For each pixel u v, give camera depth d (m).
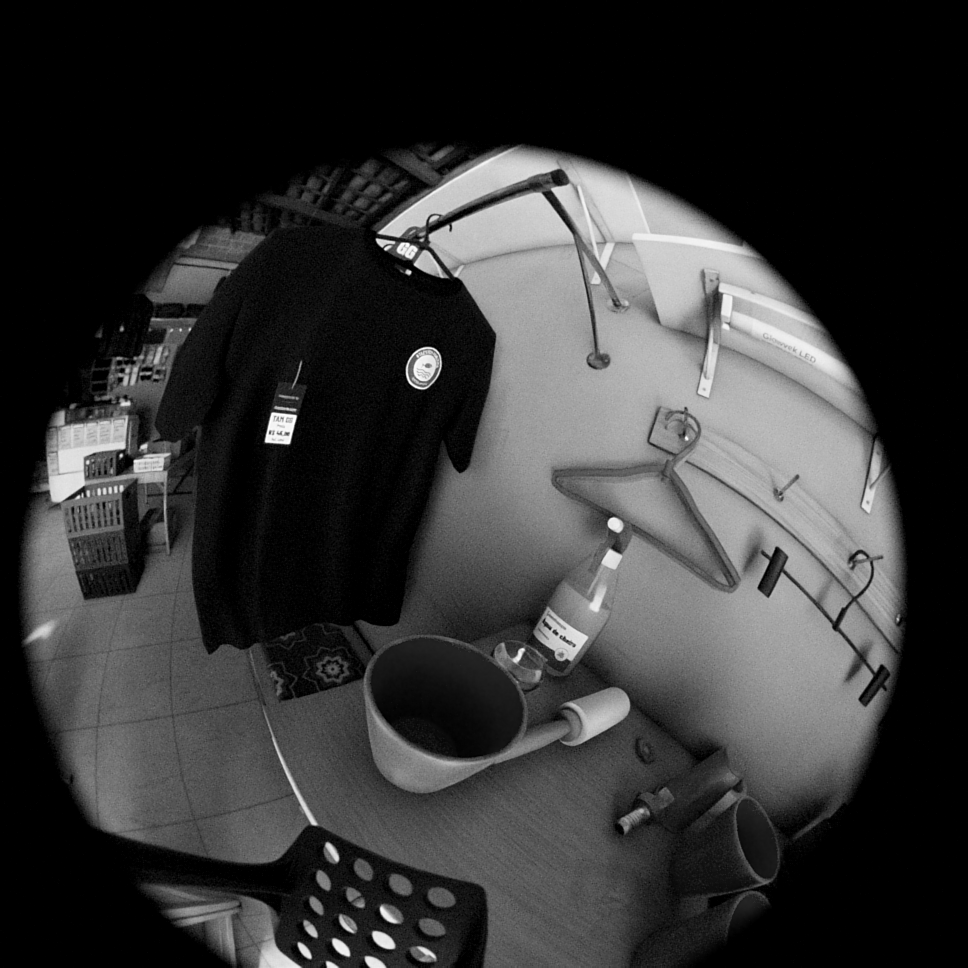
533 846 0.152
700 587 0.296
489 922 0.085
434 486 0.639
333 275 0.161
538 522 0.471
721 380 0.198
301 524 0.376
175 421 0.150
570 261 0.272
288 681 0.656
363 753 0.192
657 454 0.313
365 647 0.916
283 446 0.282
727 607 0.266
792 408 0.119
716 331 0.147
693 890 0.070
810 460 0.122
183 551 1.339
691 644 0.308
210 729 0.653
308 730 0.187
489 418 0.510
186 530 1.541
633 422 0.326
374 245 0.148
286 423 0.264
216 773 0.533
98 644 0.445
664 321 0.212
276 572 0.378
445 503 0.619
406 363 0.324
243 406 0.215
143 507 1.422
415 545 0.706
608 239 0.177
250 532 0.328
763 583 0.193
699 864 0.085
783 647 0.192
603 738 0.289
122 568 0.696
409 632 0.763
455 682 0.223
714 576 0.279
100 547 0.522
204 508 0.248
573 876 0.124
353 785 0.163
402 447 0.430
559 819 0.180
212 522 0.259
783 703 0.179
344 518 0.420
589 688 0.376
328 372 0.262
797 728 0.147
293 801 0.623
